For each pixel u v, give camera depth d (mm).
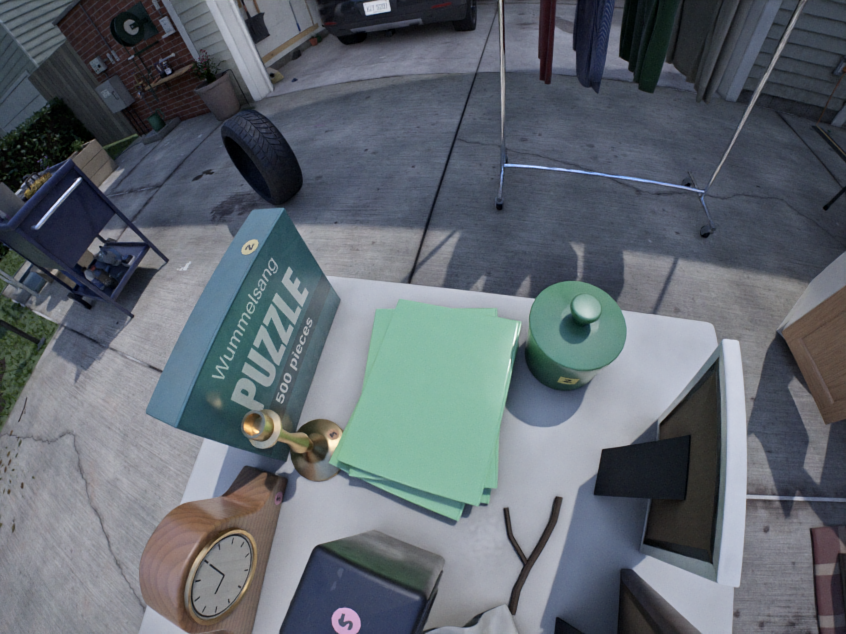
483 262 1442
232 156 1800
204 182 2407
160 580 205
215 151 2725
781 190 1376
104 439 1277
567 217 1504
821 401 731
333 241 1677
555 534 305
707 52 715
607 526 297
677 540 188
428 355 410
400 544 305
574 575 277
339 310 515
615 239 1389
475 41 3214
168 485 1115
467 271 1431
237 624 261
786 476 730
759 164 1519
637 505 300
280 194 1719
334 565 198
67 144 3872
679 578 245
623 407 363
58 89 3410
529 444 366
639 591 192
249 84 3110
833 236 1145
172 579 205
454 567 306
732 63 1794
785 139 1626
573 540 298
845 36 1182
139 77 3129
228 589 258
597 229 1437
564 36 3076
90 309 1869
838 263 853
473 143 1956
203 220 2077
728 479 143
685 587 238
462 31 3548
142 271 1936
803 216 1252
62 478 1183
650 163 1639
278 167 1581
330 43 4301
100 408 1384
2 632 750
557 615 257
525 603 271
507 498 338
